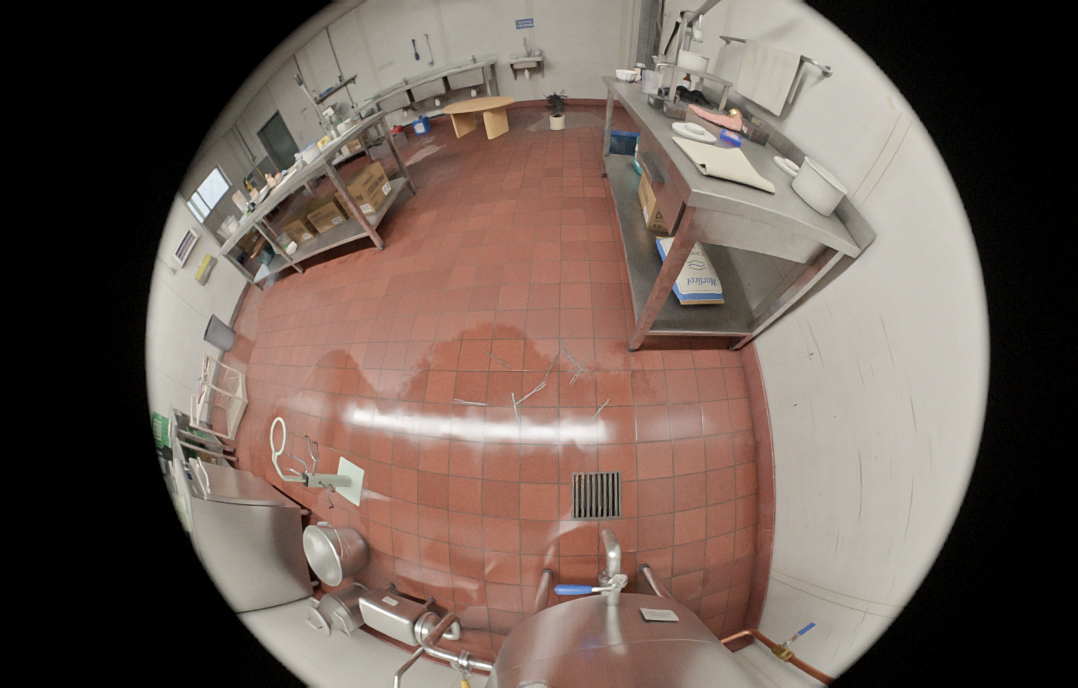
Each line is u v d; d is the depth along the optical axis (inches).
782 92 13.95
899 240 8.40
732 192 14.74
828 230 14.42
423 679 11.79
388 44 41.23
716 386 41.78
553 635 12.57
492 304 48.79
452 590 28.21
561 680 6.82
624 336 45.75
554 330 46.37
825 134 12.78
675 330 37.35
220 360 43.83
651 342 45.24
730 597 25.74
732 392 41.22
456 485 36.00
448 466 37.18
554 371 43.42
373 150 86.04
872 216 11.32
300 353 45.63
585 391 42.03
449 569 29.93
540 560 31.41
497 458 37.92
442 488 35.68
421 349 45.34
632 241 44.59
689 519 33.20
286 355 45.50
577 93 97.74
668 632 10.93
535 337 45.89
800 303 27.46
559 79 88.85
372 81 60.70
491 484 36.27
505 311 48.09
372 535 30.88
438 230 58.71
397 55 51.37
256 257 46.05
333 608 14.63
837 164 13.47
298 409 39.68
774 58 10.52
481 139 84.34
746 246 21.51
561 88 94.57
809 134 15.53
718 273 41.96
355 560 24.44
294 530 23.03
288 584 13.48
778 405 32.67
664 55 40.35
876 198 9.71
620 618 13.70
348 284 53.47
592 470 37.15
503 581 29.66
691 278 37.21
